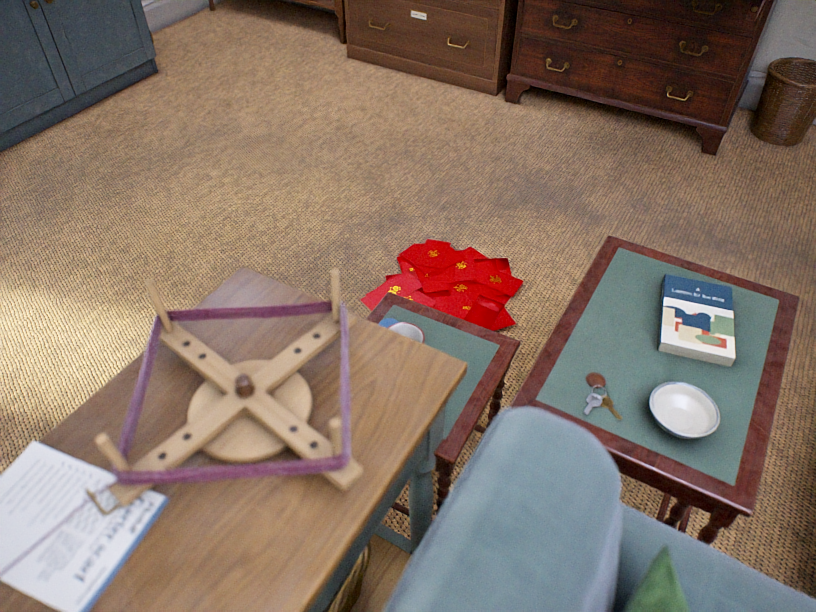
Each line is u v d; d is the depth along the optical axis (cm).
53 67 277.3
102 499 76.0
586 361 117.3
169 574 69.8
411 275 213.6
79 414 84.8
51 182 257.4
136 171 263.0
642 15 252.5
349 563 84.1
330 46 350.8
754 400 111.0
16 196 250.5
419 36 310.8
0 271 219.2
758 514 155.9
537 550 62.4
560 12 267.8
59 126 289.1
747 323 124.1
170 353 92.3
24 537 72.6
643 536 86.5
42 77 275.3
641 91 270.9
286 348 93.0
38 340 196.5
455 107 301.6
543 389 112.7
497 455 70.1
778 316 125.5
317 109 300.3
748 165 266.1
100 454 80.4
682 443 104.8
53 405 179.1
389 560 129.1
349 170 263.5
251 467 71.0
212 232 234.4
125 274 218.1
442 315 142.6
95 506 75.3
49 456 80.0
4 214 242.2
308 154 272.3
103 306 207.1
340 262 222.5
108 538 72.6
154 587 68.8
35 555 71.0
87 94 299.3
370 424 83.7
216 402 80.6
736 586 82.4
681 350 117.4
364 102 305.2
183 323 96.6
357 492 76.7
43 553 71.2
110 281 215.6
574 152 273.4
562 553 63.7
